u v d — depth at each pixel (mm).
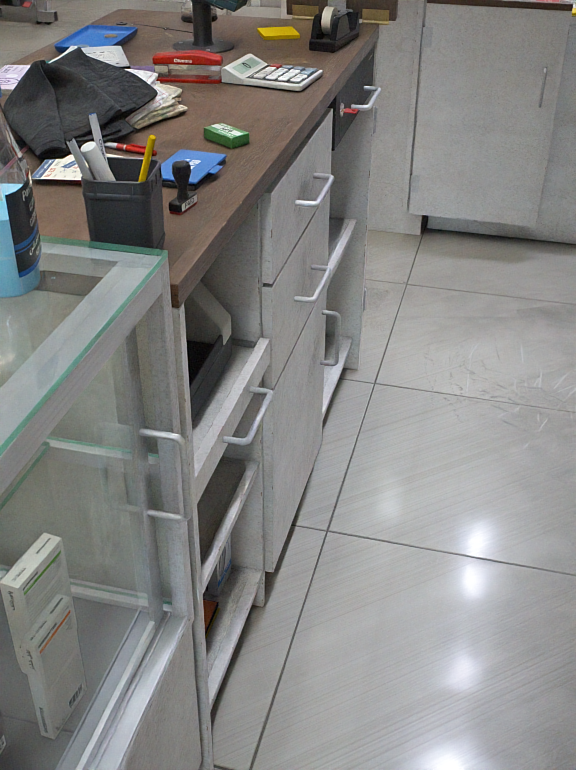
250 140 1378
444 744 1544
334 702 1613
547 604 1806
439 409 2363
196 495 1176
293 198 1469
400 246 3186
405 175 3143
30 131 1316
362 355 2583
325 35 1848
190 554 1207
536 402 2391
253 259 1385
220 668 1550
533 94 2881
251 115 1480
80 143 1328
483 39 2831
